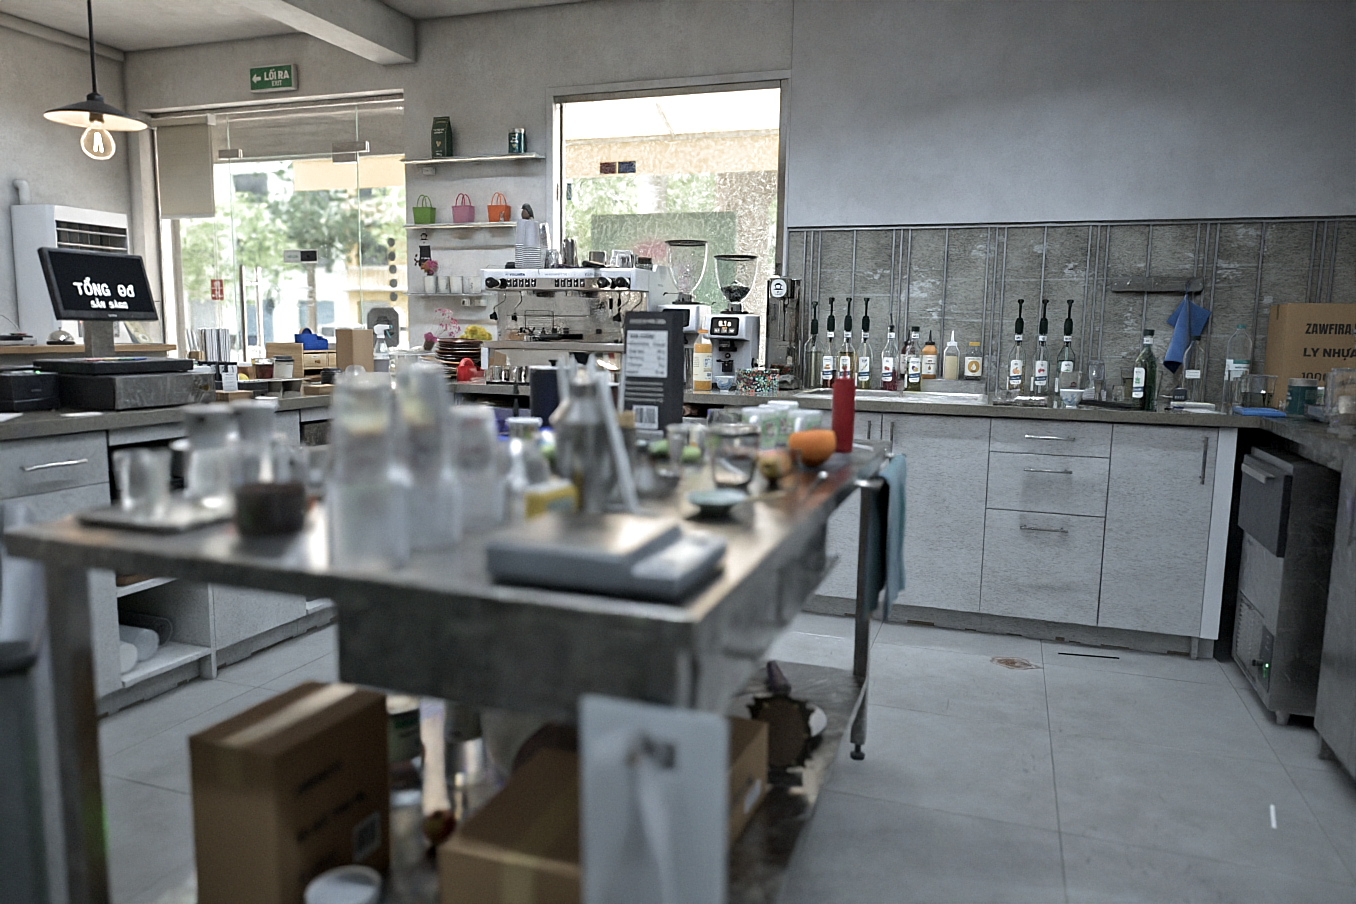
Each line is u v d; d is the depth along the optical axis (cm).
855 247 437.7
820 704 231.7
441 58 499.1
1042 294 413.0
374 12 469.6
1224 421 322.0
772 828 173.7
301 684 159.1
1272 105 375.3
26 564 156.3
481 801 181.8
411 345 526.8
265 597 323.3
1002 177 412.1
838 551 375.1
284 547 119.1
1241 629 316.1
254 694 292.0
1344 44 365.0
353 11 455.0
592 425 134.3
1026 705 293.6
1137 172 394.2
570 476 135.9
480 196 501.1
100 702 271.6
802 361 452.6
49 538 123.1
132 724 268.9
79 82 547.2
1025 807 230.3
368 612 117.5
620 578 100.0
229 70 546.3
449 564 112.0
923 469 360.0
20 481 240.1
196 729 266.3
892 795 235.2
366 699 153.2
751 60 444.2
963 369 428.0
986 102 410.6
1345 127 368.1
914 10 416.0
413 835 169.3
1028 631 359.4
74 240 528.8
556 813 130.8
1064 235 407.2
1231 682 316.1
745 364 429.8
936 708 290.1
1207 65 381.2
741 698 228.6
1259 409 327.9
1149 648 345.6
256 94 541.9
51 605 128.8
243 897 138.3
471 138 498.7
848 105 430.4
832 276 442.8
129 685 274.2
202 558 114.4
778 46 439.2
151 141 583.5
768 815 178.3
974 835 217.1
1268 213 380.2
